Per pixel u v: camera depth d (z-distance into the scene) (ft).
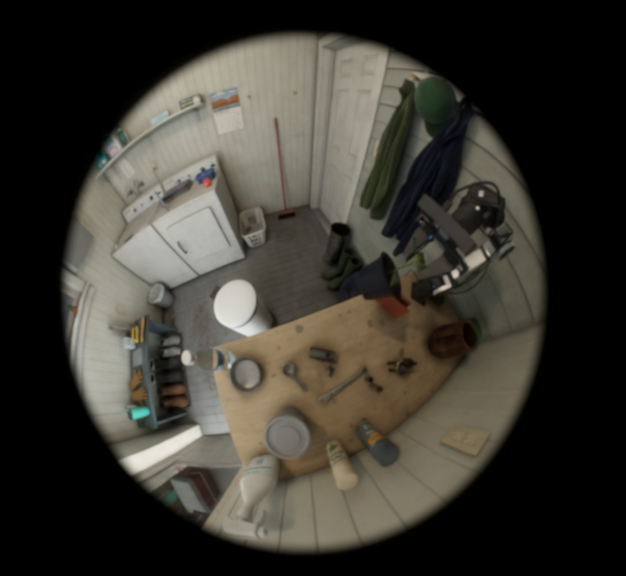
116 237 2.221
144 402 1.830
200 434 2.708
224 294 2.724
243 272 5.247
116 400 1.212
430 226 0.713
